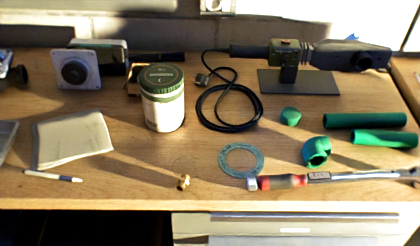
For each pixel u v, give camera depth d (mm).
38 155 914
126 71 1177
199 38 1242
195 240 1038
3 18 1181
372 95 1141
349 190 884
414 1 1163
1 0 1127
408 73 1231
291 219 908
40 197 836
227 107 1076
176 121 982
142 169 904
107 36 1231
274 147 972
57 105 1053
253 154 952
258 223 982
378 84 1182
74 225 1596
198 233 1015
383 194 880
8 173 880
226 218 900
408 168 867
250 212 905
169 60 1226
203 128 1011
